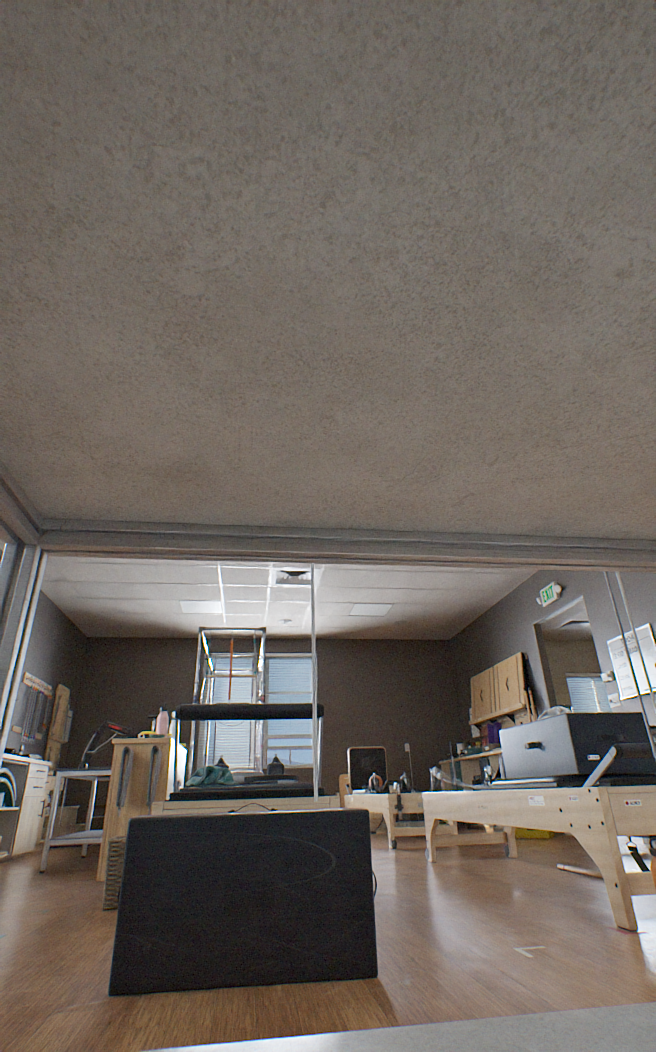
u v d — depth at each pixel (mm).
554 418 612
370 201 382
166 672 8631
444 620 8498
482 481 732
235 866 1585
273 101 325
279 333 488
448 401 580
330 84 318
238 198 377
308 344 501
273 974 1484
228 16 289
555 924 2031
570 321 485
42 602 6798
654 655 4678
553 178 371
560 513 824
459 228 402
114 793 3062
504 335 498
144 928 1501
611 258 429
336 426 613
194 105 326
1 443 623
